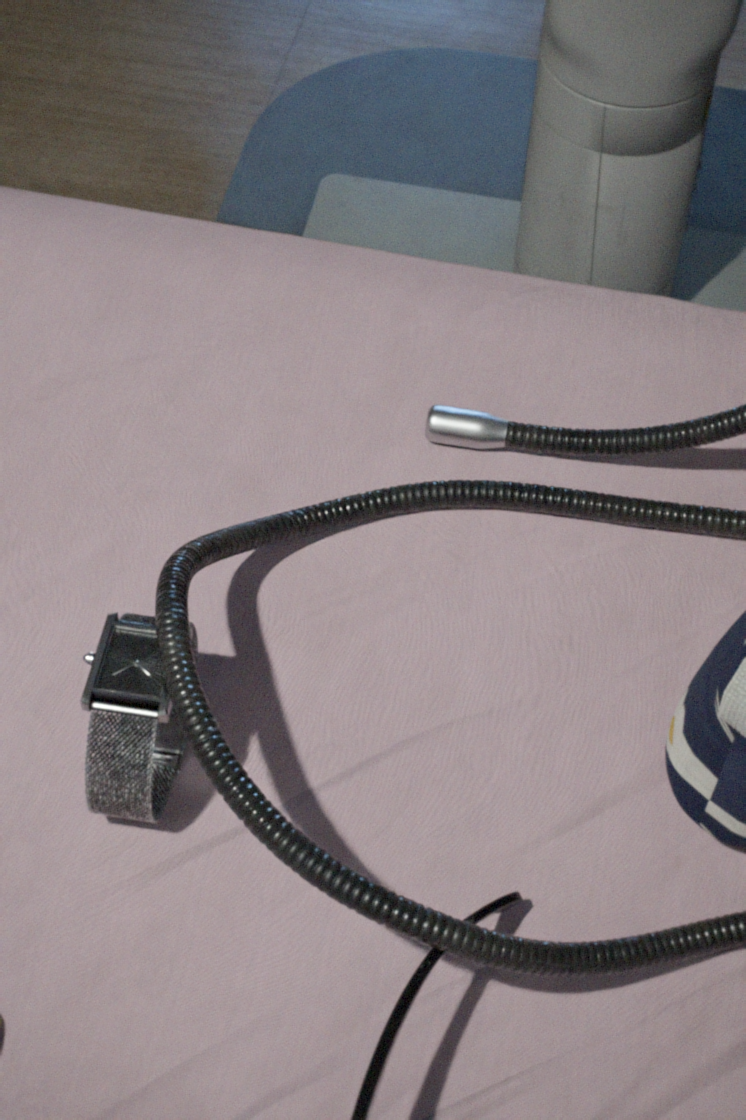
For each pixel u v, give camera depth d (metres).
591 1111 0.510
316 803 0.570
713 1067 0.518
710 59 0.904
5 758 0.577
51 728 0.584
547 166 0.969
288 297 0.710
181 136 1.640
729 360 0.695
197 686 0.519
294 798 0.571
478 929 0.502
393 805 0.571
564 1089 0.515
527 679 0.602
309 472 0.656
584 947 0.517
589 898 0.553
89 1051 0.517
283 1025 0.524
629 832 0.568
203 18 1.751
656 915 0.550
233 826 0.564
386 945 0.541
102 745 0.532
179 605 0.540
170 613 0.536
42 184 1.594
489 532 0.641
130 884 0.550
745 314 0.724
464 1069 0.518
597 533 0.641
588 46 0.893
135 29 1.737
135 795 0.538
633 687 0.602
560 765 0.582
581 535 0.641
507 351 0.696
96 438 0.661
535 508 0.641
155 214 0.751
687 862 0.561
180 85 1.686
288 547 0.634
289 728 0.587
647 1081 0.516
